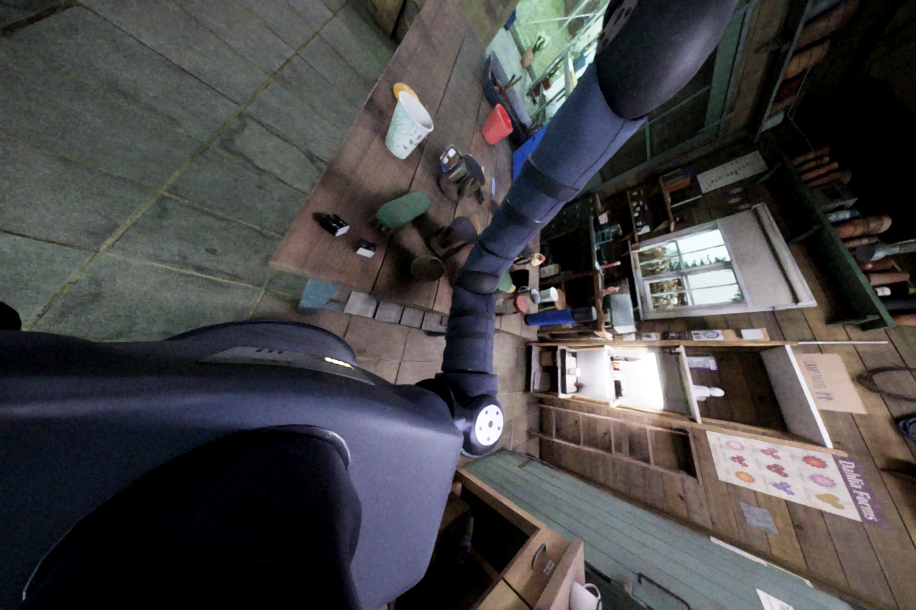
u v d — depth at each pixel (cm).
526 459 160.6
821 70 151.1
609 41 11.9
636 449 174.8
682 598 68.2
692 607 65.7
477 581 94.5
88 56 60.8
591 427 202.7
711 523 137.1
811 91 162.2
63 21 58.7
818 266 142.3
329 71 113.4
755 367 146.3
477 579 95.4
